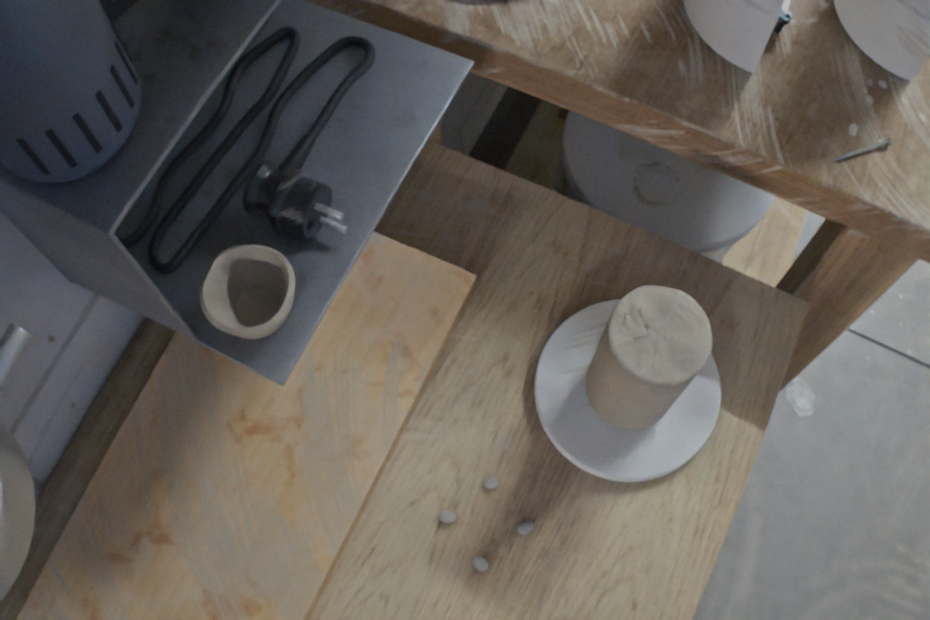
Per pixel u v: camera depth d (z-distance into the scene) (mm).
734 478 654
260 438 650
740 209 1069
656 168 1091
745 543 1329
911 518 1338
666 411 639
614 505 648
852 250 710
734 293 714
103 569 609
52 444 645
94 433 668
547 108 1452
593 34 657
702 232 1056
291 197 535
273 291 547
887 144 619
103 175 414
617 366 558
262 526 624
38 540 634
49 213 425
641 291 571
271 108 607
